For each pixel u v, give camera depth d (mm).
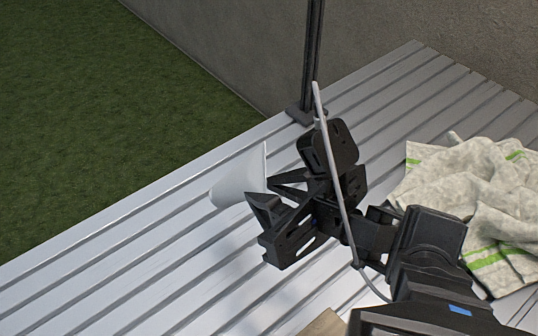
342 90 986
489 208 676
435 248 342
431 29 1208
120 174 1783
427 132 905
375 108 949
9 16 2519
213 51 2118
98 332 624
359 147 873
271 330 645
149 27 2481
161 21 2379
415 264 314
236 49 1964
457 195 758
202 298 661
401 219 443
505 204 701
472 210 698
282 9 1619
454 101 977
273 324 640
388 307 197
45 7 2591
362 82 1016
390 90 990
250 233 737
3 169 1785
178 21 2240
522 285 676
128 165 1815
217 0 1901
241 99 2101
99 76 2187
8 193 1708
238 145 868
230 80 2124
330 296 668
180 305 653
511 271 688
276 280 683
